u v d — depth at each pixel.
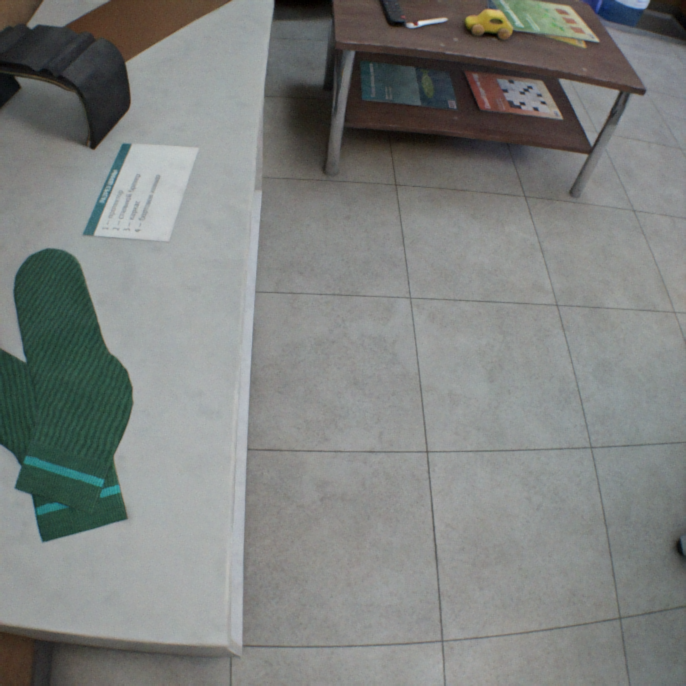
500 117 1.628
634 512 1.202
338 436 1.246
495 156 1.799
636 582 1.113
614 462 1.267
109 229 0.556
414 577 1.098
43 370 0.463
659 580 1.116
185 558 0.402
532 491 1.215
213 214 0.579
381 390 1.315
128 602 0.379
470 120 1.600
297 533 1.126
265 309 1.401
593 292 1.536
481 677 0.995
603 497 1.218
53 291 0.508
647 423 1.330
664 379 1.405
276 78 1.914
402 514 1.167
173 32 0.763
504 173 1.758
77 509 0.407
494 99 1.669
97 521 0.405
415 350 1.379
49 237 0.546
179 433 0.454
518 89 1.720
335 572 1.091
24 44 0.554
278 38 2.067
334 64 1.811
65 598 0.374
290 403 1.277
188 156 0.621
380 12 1.384
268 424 1.246
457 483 1.212
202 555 0.405
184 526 0.415
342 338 1.378
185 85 0.695
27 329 0.483
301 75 1.937
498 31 1.363
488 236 1.602
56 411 0.443
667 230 1.720
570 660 1.018
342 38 1.288
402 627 1.042
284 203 1.591
